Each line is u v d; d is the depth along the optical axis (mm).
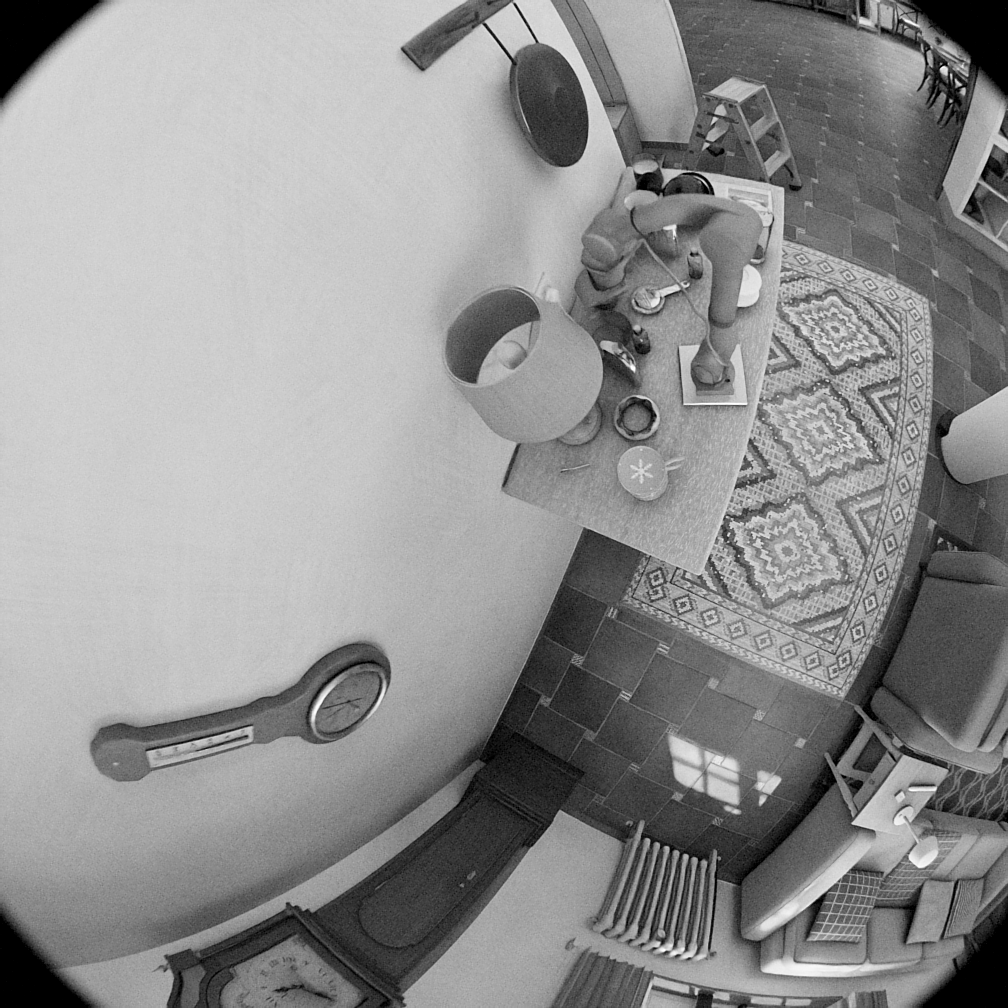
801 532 1344
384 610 741
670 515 754
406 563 751
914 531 1028
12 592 135
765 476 1446
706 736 1443
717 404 713
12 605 134
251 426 384
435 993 466
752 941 642
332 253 370
